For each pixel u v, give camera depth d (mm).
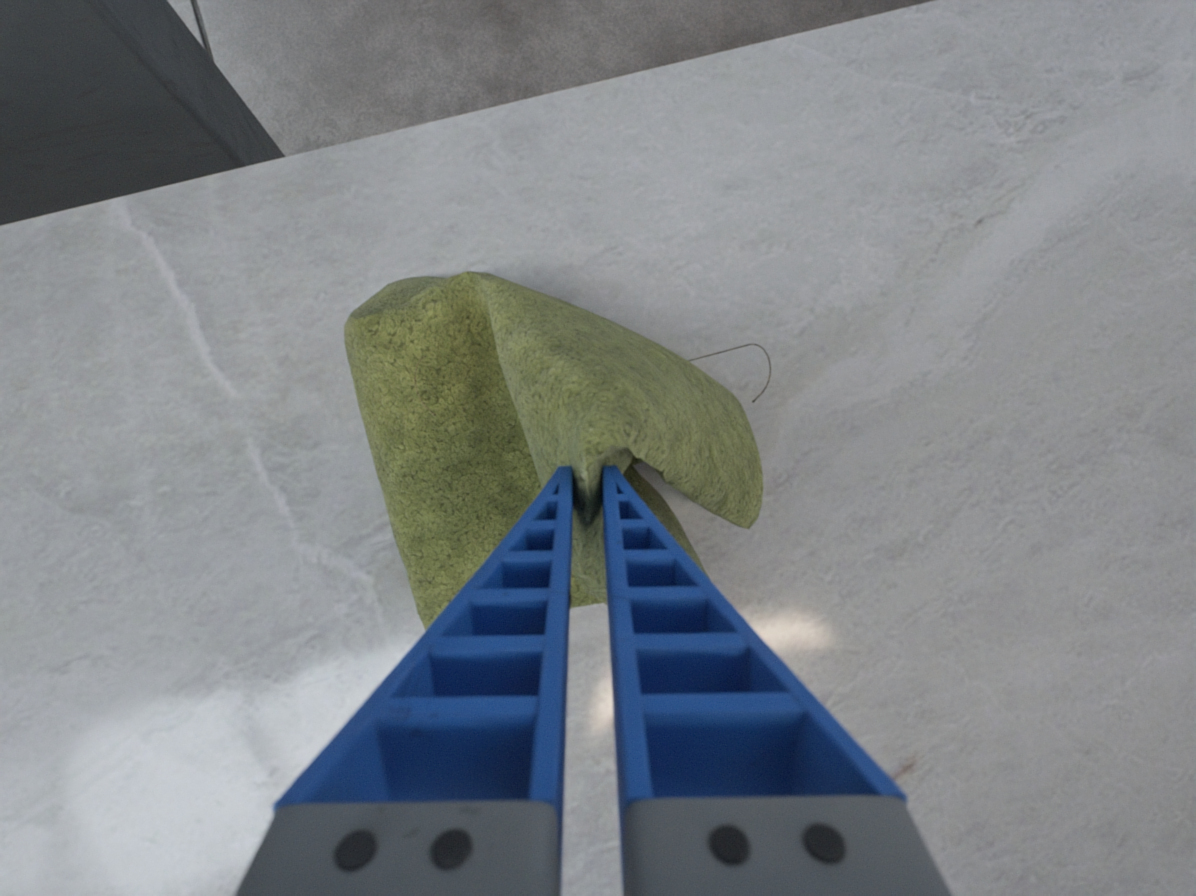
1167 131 327
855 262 311
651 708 90
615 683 100
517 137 307
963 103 323
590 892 275
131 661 274
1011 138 322
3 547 276
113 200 293
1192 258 321
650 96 313
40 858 264
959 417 306
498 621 118
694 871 68
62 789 267
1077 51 329
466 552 270
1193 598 303
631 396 186
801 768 92
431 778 94
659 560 130
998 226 317
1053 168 322
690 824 73
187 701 274
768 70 318
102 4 274
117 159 358
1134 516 306
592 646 285
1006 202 318
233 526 282
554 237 303
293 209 298
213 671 275
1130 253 319
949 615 296
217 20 1057
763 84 317
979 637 296
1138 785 293
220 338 290
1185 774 295
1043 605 299
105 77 305
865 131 318
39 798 266
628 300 302
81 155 347
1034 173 321
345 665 279
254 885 67
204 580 279
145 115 334
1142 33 332
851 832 72
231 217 296
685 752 93
